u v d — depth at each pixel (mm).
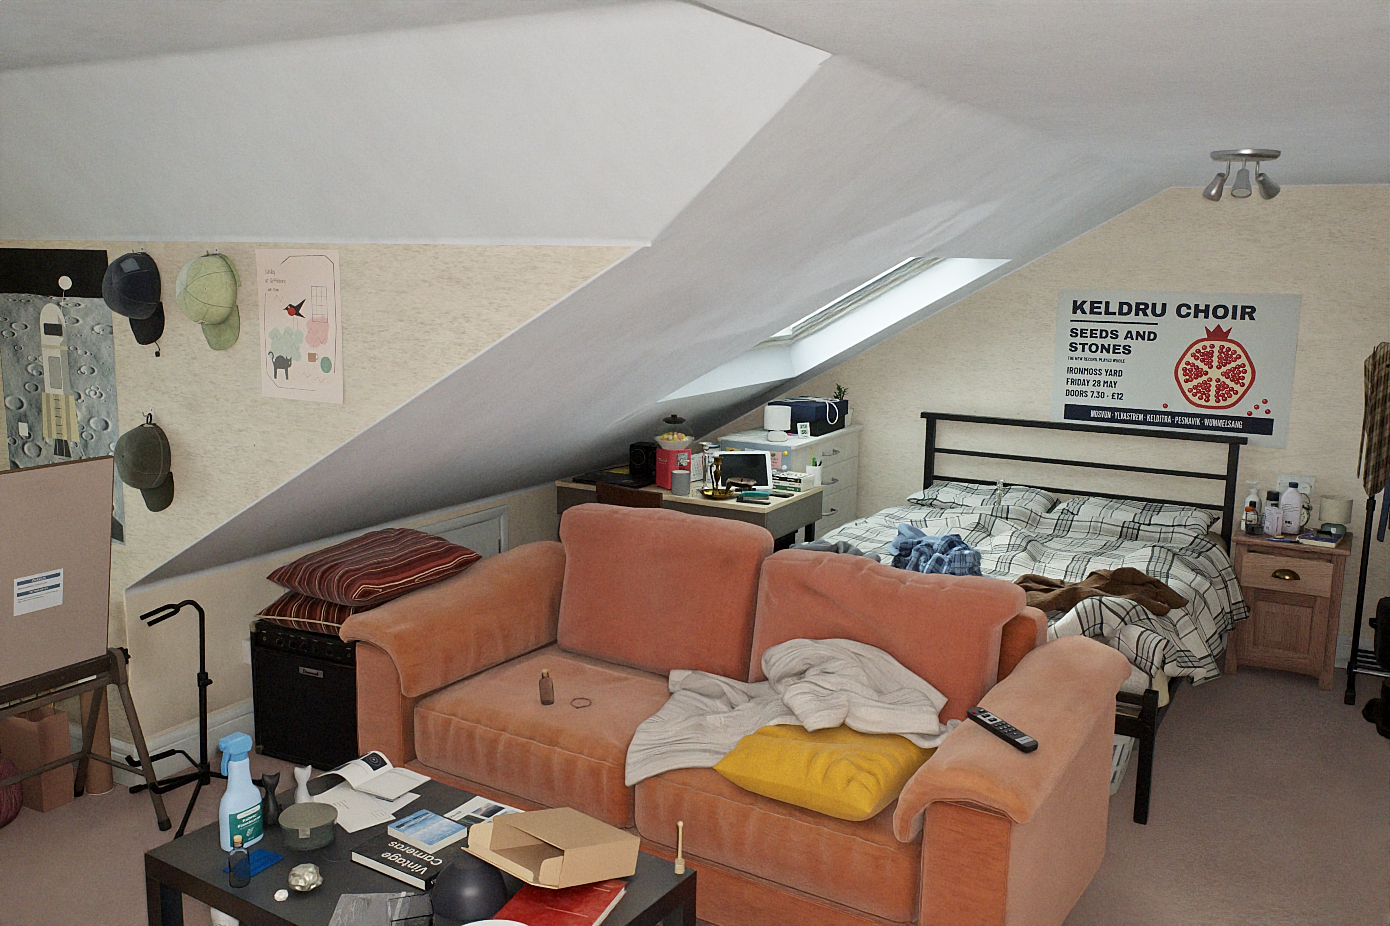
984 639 3179
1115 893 3264
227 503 3412
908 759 2820
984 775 2515
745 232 2870
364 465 3500
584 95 2312
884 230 3534
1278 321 5092
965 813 2564
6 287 3799
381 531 4042
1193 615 4089
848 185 2870
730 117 2217
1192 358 5281
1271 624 4902
